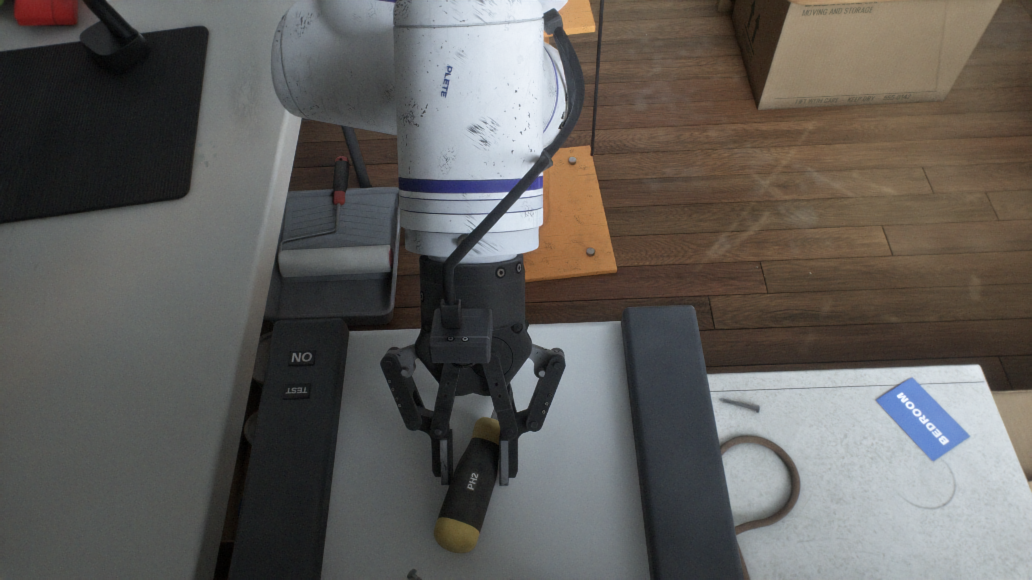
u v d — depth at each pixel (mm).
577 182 1751
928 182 1725
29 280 757
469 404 611
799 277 1594
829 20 1652
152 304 734
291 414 591
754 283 1590
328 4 601
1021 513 704
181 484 632
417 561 545
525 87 477
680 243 1657
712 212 1700
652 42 2031
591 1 2140
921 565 683
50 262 769
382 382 626
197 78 909
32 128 873
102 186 818
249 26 967
